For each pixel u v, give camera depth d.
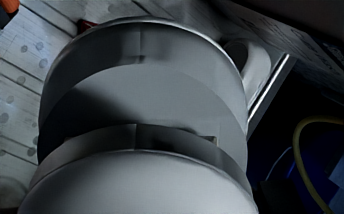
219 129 0.104
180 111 0.102
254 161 2.016
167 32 0.103
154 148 0.087
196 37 0.105
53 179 0.086
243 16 0.546
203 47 0.104
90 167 0.084
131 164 0.083
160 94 0.101
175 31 0.104
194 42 0.104
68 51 0.106
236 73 0.109
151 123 0.103
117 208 0.083
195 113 0.102
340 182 1.850
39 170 0.094
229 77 0.106
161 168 0.083
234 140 0.105
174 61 0.101
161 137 0.089
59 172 0.086
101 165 0.084
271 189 0.111
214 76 0.104
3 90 0.490
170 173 0.083
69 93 0.101
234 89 0.106
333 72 0.549
